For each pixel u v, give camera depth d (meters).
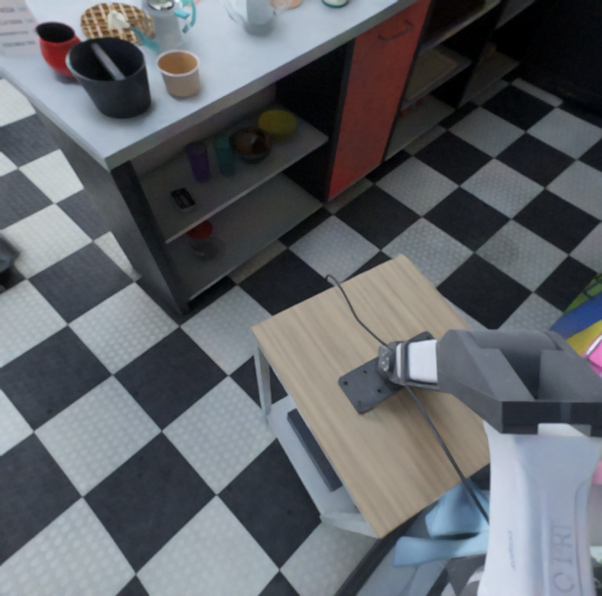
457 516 0.770
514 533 0.336
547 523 0.322
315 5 1.278
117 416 1.565
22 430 1.529
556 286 1.931
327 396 0.741
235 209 1.933
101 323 1.736
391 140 2.199
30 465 1.478
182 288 1.611
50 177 2.090
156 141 1.020
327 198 1.971
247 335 1.741
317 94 1.539
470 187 2.198
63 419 1.552
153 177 1.502
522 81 2.629
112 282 1.829
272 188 2.005
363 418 0.726
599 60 2.357
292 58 1.156
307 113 1.644
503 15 2.078
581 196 2.201
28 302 1.766
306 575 1.364
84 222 1.973
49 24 1.022
